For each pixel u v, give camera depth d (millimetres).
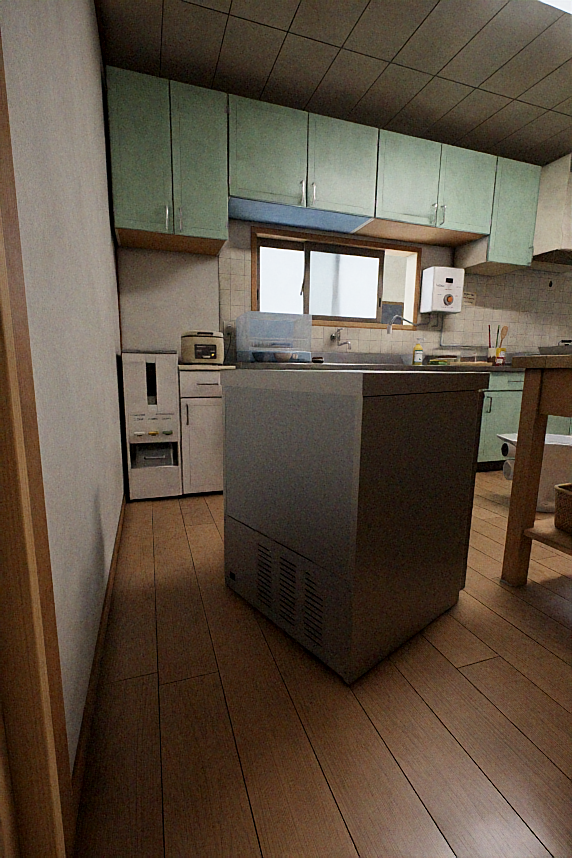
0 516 349
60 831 429
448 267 3125
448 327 3387
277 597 1191
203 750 830
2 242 332
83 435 997
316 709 932
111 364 1875
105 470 1438
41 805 404
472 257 3114
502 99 2507
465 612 1311
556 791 756
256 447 1202
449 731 880
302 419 1028
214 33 2035
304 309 2995
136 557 1662
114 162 2113
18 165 557
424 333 3321
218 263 2711
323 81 2367
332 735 867
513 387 3007
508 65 2227
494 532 1959
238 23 1974
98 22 1935
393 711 929
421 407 1029
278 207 2488
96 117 1691
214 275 2716
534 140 2950
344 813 715
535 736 869
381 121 2744
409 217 2714
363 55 2167
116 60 2222
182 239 2357
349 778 776
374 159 2568
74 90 1106
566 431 3269
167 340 2688
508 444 2278
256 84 2398
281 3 1863
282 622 1184
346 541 950
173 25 1990
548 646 1153
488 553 1735
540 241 3049
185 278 2660
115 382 2060
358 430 886
